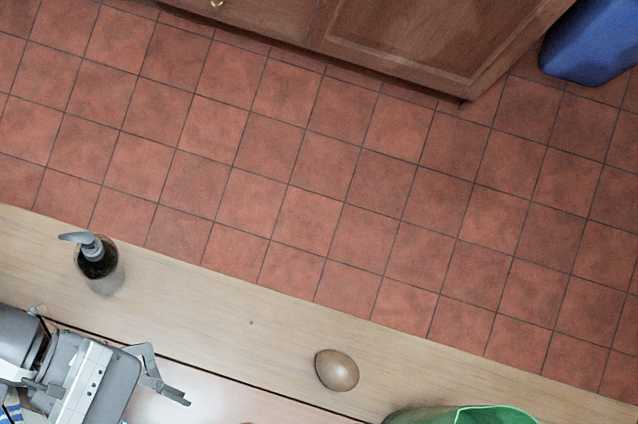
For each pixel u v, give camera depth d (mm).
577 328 1550
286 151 1572
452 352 785
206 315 787
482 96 1578
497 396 782
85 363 437
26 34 1586
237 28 1559
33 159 1571
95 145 1573
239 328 786
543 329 1550
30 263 790
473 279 1556
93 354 439
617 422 781
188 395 783
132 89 1579
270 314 787
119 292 789
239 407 782
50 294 789
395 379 783
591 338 1549
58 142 1573
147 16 1588
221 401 783
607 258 1558
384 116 1576
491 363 784
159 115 1576
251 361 784
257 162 1570
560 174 1569
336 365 728
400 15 1307
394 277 1556
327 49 1489
